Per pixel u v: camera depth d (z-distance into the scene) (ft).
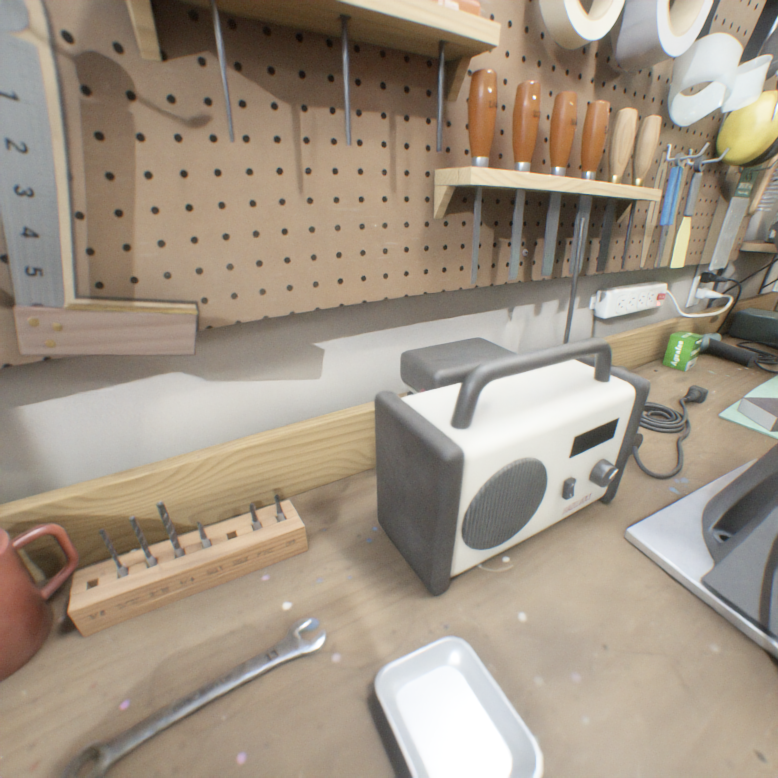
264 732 0.782
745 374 2.499
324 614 1.048
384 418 1.098
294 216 1.102
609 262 1.968
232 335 1.294
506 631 0.990
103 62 0.763
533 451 1.039
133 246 0.924
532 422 1.020
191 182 0.933
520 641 0.962
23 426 1.061
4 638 0.847
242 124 0.936
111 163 0.833
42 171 0.728
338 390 1.597
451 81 1.142
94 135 0.799
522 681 0.871
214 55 0.848
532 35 1.239
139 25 0.748
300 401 1.527
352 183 1.147
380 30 0.919
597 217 1.783
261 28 0.871
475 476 0.960
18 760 0.750
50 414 1.088
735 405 2.065
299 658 0.933
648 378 2.437
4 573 0.838
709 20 1.460
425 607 1.066
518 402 1.108
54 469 1.148
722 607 0.982
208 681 0.874
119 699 0.834
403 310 1.607
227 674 0.874
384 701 0.787
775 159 2.427
